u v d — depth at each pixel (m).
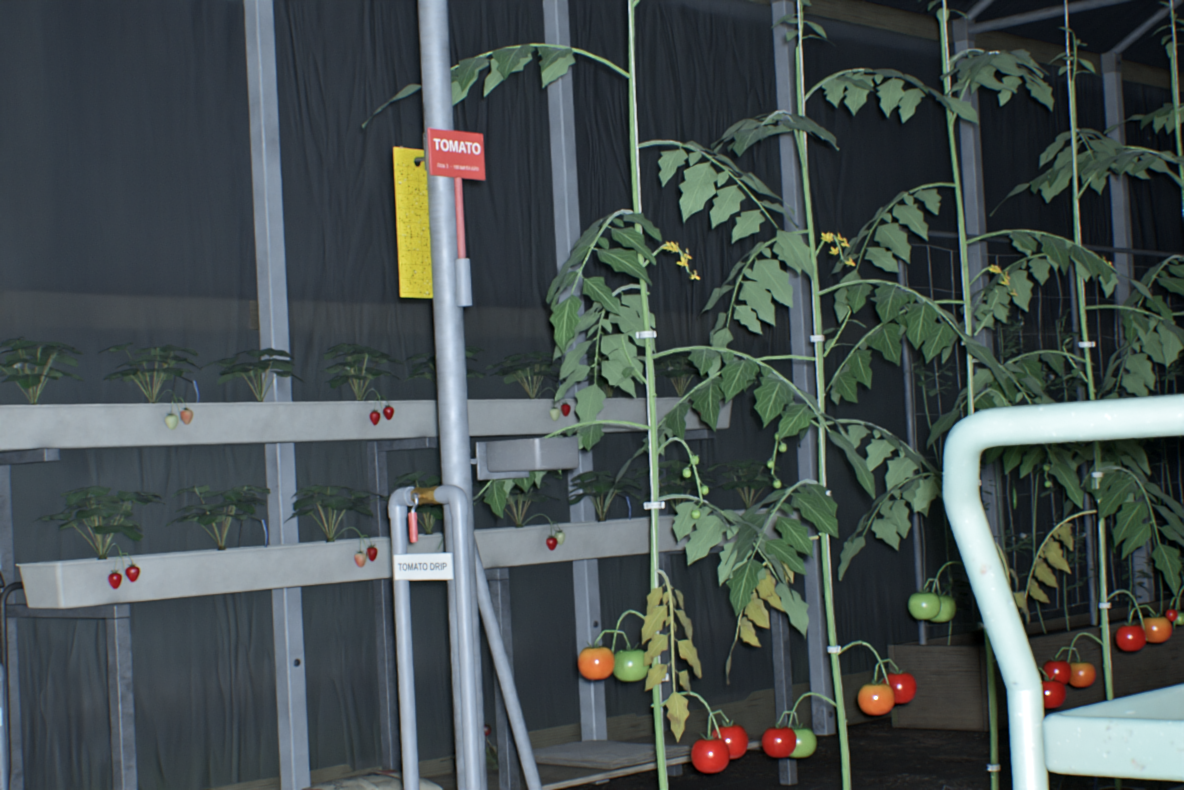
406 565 3.294
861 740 7.366
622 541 5.959
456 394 3.333
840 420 4.105
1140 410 1.132
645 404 6.445
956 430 1.217
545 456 3.289
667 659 6.735
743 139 3.652
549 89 6.775
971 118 4.368
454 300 3.341
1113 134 9.457
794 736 4.062
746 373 3.537
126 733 4.670
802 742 4.111
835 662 4.045
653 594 3.617
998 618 1.281
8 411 4.813
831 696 7.589
